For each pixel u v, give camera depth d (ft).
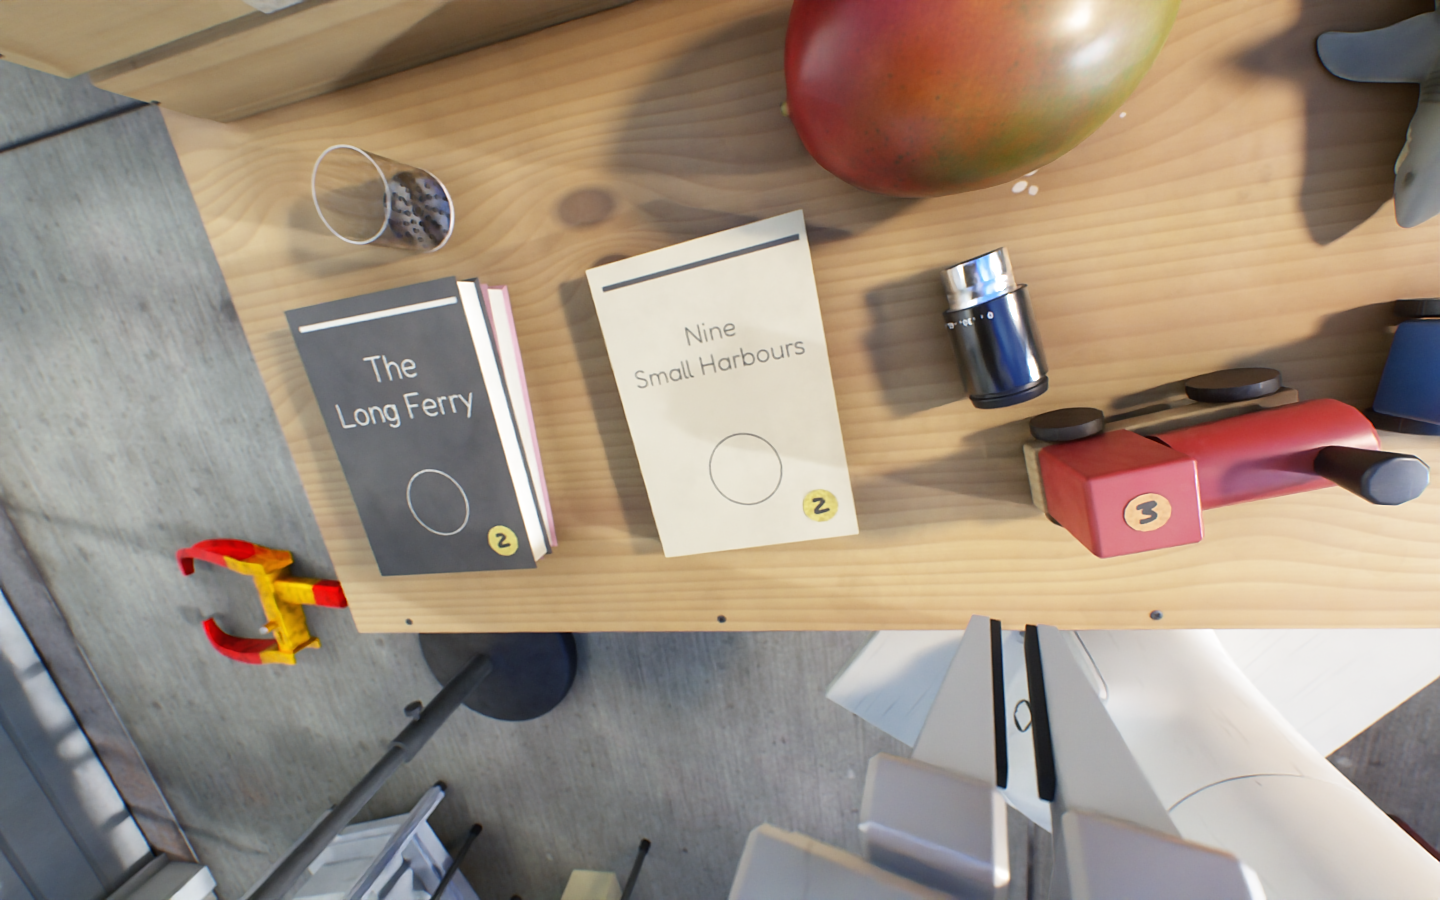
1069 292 0.859
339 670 5.101
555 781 4.963
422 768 5.289
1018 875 4.222
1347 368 0.816
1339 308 0.796
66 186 4.072
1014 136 0.597
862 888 0.176
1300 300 0.802
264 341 1.201
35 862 5.824
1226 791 0.815
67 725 6.148
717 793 4.602
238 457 4.547
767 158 0.888
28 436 4.991
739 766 4.462
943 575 1.045
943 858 0.198
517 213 1.000
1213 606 0.961
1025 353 0.781
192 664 5.527
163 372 4.431
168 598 5.288
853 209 0.885
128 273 4.200
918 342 0.927
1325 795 0.769
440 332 0.960
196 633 5.363
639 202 0.950
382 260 1.084
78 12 0.702
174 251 4.053
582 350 1.055
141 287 4.216
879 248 0.895
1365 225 0.761
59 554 5.423
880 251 0.896
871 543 1.055
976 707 0.262
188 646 5.452
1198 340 0.843
